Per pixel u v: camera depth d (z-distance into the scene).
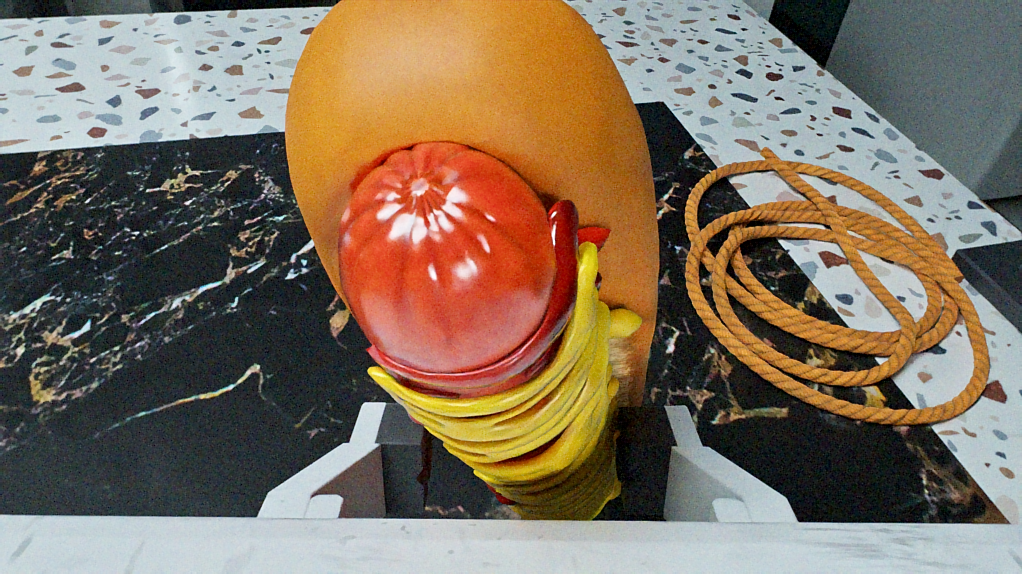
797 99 0.568
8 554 0.108
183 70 0.532
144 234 0.396
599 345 0.106
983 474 0.323
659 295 0.390
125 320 0.350
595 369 0.106
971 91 1.652
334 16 0.085
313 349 0.346
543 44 0.081
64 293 0.360
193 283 0.372
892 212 0.459
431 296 0.073
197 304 0.361
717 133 0.522
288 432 0.311
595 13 0.661
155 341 0.342
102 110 0.486
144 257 0.383
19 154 0.441
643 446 0.149
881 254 0.425
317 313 0.363
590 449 0.133
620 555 0.109
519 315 0.078
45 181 0.424
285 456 0.302
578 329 0.087
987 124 1.625
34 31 0.559
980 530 0.116
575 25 0.086
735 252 0.411
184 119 0.485
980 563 0.108
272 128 0.485
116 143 0.460
